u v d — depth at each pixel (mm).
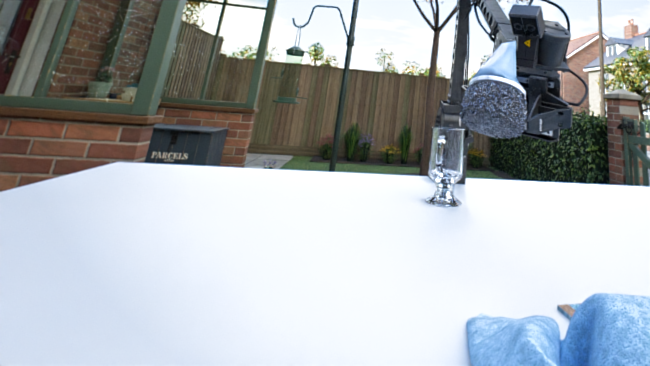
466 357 298
